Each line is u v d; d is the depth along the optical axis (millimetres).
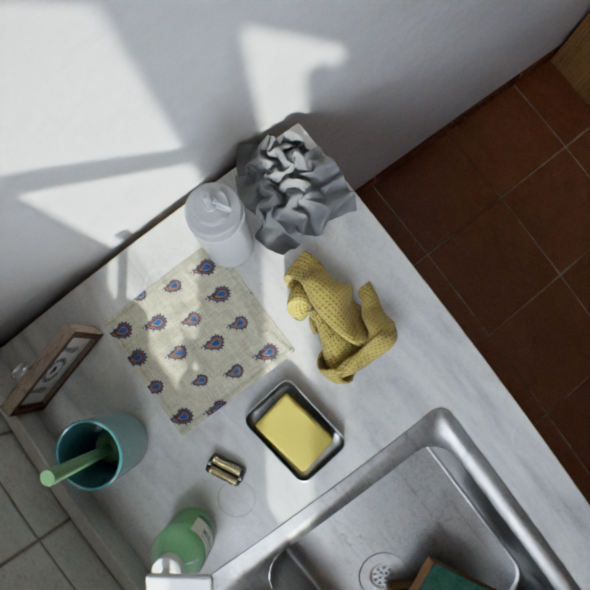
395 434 745
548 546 722
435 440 741
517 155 1720
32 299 747
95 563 656
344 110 941
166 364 756
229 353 757
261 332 761
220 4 463
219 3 461
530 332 1655
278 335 760
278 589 737
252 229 778
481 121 1733
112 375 756
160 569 574
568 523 727
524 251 1684
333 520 899
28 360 758
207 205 670
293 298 728
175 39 467
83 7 358
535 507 731
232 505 735
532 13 1134
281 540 727
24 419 705
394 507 900
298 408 715
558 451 1612
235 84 615
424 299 765
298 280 722
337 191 780
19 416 697
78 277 799
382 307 764
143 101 522
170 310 765
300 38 614
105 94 470
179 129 622
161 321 763
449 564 888
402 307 764
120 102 497
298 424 712
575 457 1610
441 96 1298
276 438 710
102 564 669
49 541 602
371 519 898
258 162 761
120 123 529
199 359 757
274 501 735
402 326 761
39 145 467
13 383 741
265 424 712
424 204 1702
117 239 779
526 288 1670
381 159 1493
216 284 768
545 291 1669
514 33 1196
